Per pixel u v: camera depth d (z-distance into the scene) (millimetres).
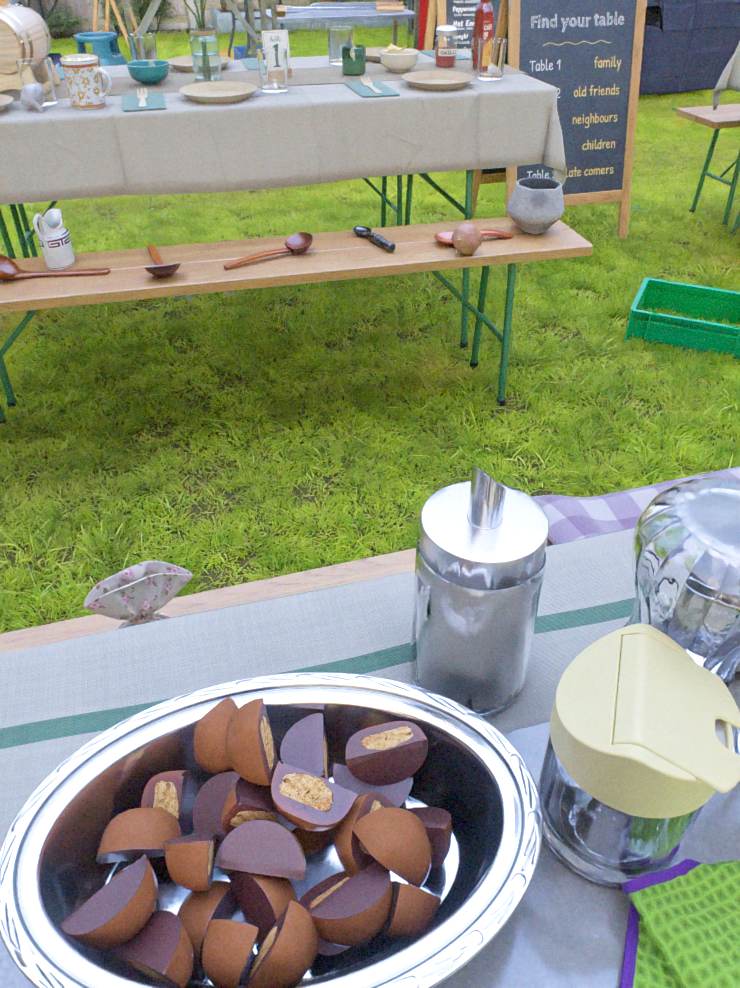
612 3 2876
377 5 4477
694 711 352
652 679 355
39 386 2301
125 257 1908
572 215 3523
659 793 330
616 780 335
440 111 2011
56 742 462
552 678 500
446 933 328
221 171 1940
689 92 5792
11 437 2097
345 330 2582
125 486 1892
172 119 1857
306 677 433
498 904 335
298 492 1899
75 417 2174
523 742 459
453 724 411
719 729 362
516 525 417
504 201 3682
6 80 1968
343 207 3608
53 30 8004
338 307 2717
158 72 2058
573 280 2901
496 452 2021
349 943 342
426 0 4409
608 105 3026
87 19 8404
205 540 1740
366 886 353
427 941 326
